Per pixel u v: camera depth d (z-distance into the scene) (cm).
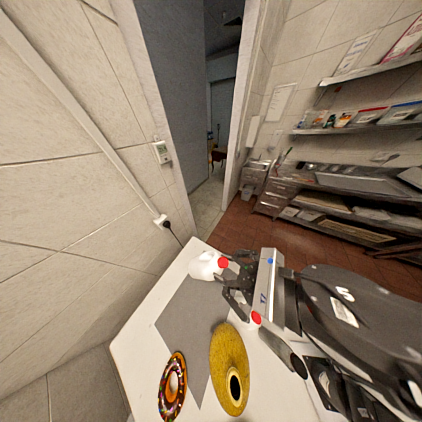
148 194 43.0
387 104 104.1
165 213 56.3
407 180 112.3
